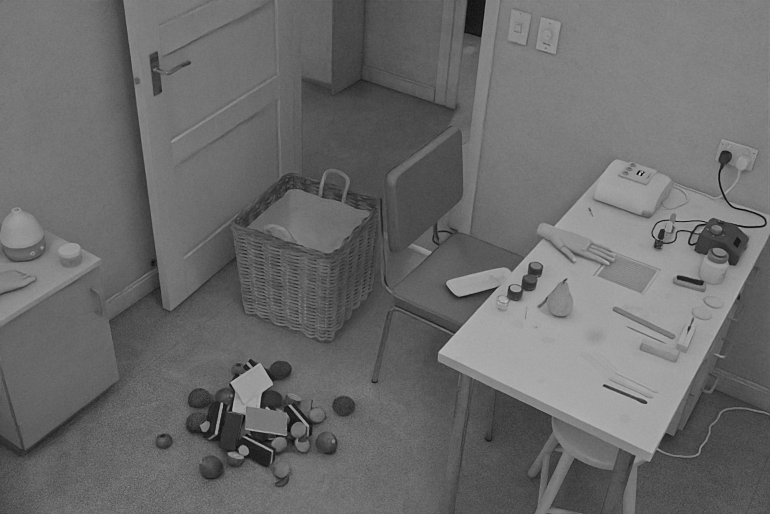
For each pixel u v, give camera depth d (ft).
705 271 8.136
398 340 11.055
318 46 16.235
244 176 11.928
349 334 11.109
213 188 11.348
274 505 8.925
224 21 10.350
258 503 8.937
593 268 8.294
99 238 10.521
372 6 16.407
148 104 9.603
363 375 10.516
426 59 16.280
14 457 9.291
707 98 8.990
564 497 9.157
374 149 15.031
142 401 10.023
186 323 11.154
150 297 11.547
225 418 9.411
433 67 16.276
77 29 9.130
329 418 9.928
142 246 11.235
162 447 9.450
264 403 9.926
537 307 7.783
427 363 10.732
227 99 10.992
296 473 9.270
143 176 10.779
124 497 8.930
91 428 9.663
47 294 8.510
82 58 9.323
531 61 9.935
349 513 8.882
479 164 11.036
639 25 9.033
